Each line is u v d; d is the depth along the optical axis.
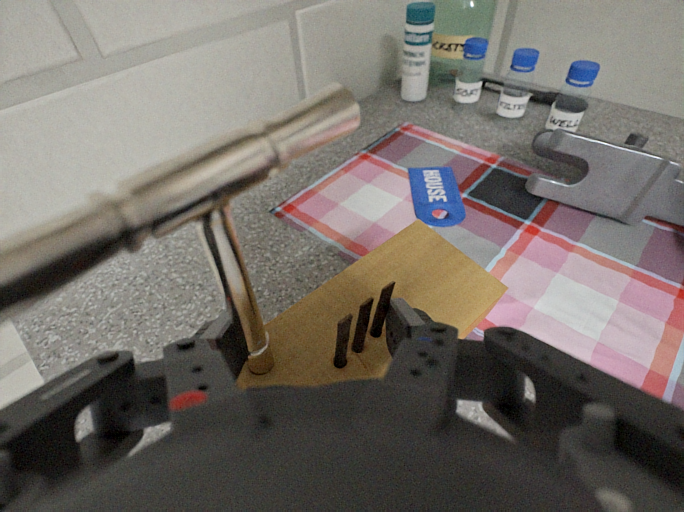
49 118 0.272
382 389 0.062
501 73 0.539
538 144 0.344
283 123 0.078
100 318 0.266
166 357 0.097
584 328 0.239
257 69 0.380
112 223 0.059
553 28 0.466
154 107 0.323
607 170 0.283
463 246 0.296
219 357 0.083
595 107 0.446
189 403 0.064
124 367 0.094
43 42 0.251
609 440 0.065
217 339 0.112
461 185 0.351
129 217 0.062
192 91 0.341
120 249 0.063
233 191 0.073
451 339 0.101
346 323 0.125
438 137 0.415
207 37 0.330
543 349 0.093
